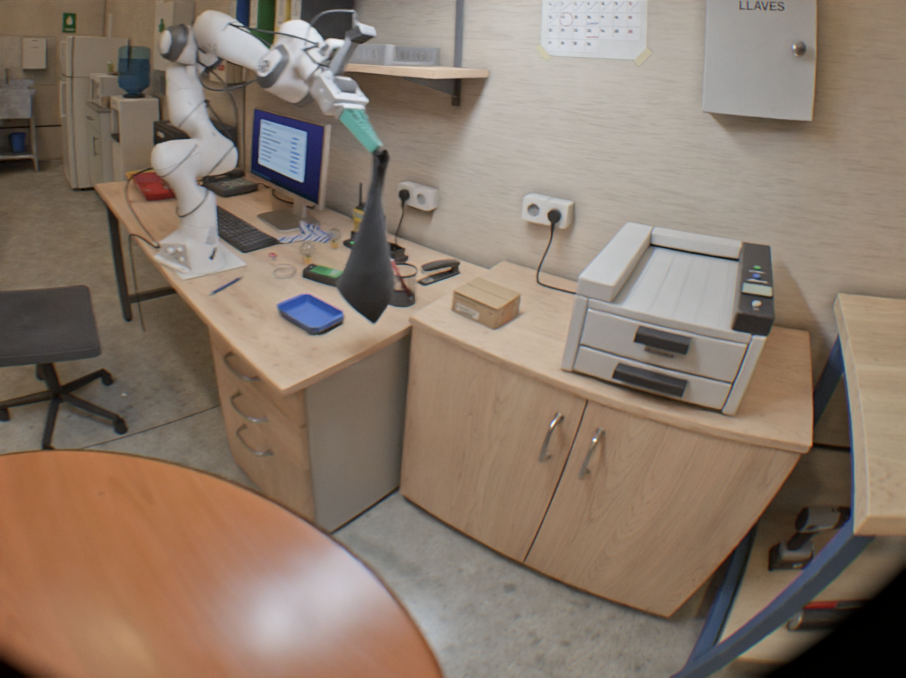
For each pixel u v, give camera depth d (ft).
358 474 3.079
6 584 0.504
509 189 4.325
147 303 6.760
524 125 4.229
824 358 2.144
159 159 3.684
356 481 3.065
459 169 4.732
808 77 2.347
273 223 5.285
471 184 4.627
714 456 1.637
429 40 5.006
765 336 1.685
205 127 4.052
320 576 1.085
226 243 4.641
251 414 3.137
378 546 2.758
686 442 1.781
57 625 0.443
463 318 3.223
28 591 0.533
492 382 2.744
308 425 2.670
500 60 4.410
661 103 3.359
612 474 2.050
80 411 3.808
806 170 2.512
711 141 3.063
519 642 1.552
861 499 0.586
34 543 0.796
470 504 2.780
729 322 1.901
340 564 1.162
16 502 0.967
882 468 0.637
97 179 11.103
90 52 11.932
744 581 1.225
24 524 0.869
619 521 1.925
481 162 4.550
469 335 2.982
